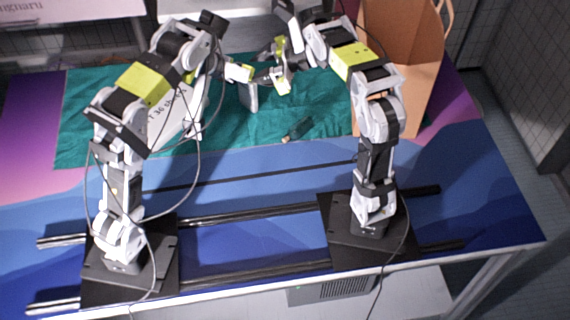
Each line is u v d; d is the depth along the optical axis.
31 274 1.063
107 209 0.943
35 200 1.175
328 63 0.968
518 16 2.343
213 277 1.048
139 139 0.824
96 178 1.218
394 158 1.279
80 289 1.046
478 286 1.405
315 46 0.974
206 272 1.076
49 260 1.084
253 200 1.191
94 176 1.221
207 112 1.358
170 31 0.872
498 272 1.297
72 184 1.205
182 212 1.166
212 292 1.049
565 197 2.252
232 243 1.120
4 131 1.300
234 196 1.196
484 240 1.141
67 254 1.093
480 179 1.245
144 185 1.209
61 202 1.174
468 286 1.469
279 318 1.652
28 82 1.411
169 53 0.852
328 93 1.414
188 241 1.120
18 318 1.006
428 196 1.210
